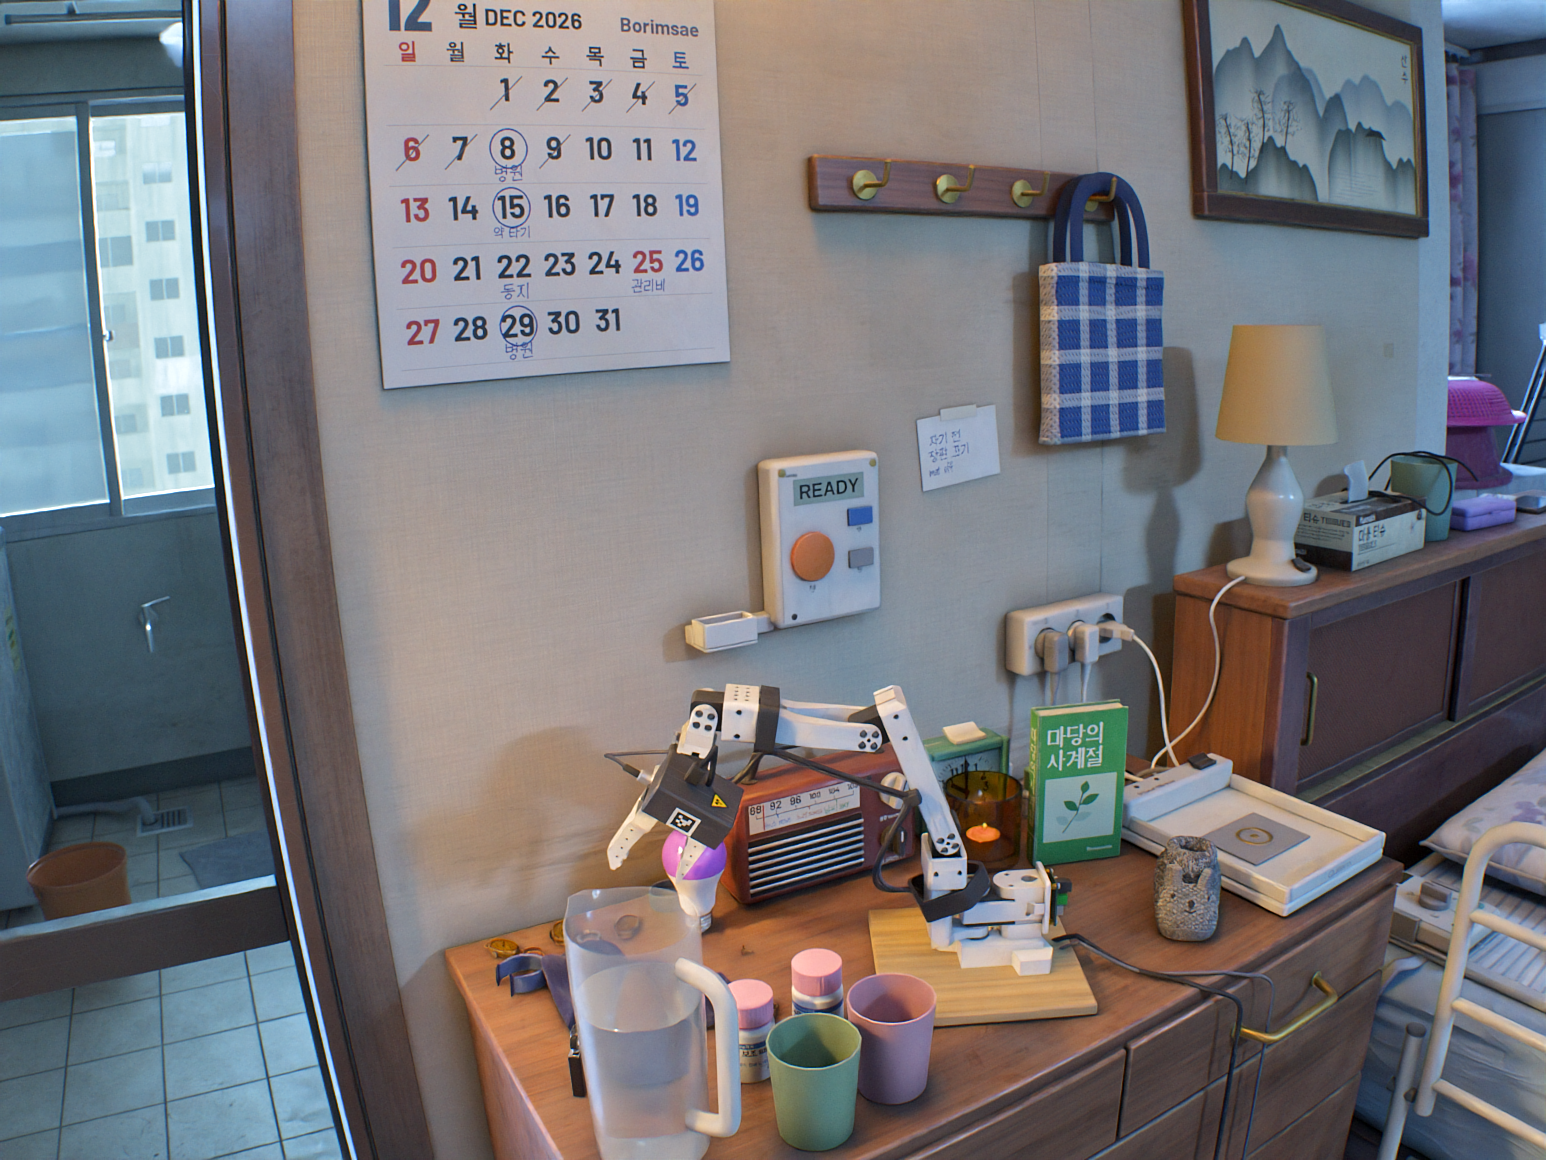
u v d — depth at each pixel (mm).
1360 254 1591
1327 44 1465
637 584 1078
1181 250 1380
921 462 1220
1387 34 1536
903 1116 769
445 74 901
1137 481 1400
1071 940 989
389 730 980
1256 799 1208
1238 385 1268
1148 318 1291
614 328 1019
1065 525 1347
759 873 1078
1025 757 1379
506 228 953
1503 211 3440
